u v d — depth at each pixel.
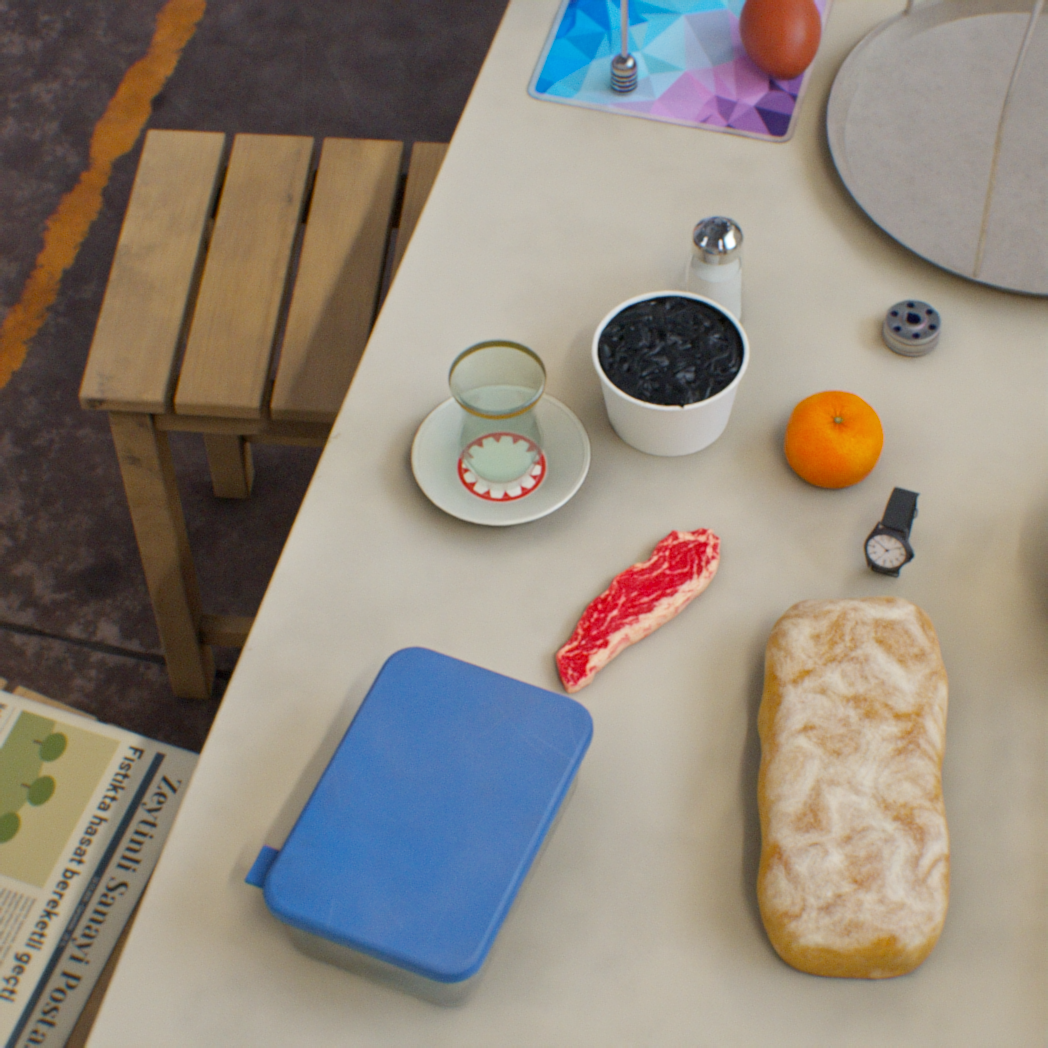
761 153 1.838
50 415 2.650
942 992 1.453
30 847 1.825
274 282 2.141
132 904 1.799
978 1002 1.449
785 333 1.739
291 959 1.465
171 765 1.865
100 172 2.854
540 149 1.840
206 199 2.197
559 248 1.784
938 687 1.522
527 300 1.756
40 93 2.929
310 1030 1.439
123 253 2.161
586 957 1.466
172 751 1.872
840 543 1.636
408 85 2.932
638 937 1.474
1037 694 1.570
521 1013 1.445
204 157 2.226
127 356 2.094
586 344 1.733
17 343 2.707
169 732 2.425
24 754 1.870
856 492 1.660
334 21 2.996
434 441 1.668
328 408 2.062
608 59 1.893
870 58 1.880
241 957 1.465
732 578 1.621
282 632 1.597
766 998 1.451
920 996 1.451
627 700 1.568
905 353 1.723
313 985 1.455
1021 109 1.861
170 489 2.207
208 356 2.094
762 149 1.840
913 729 1.494
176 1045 1.433
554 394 1.708
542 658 1.586
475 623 1.601
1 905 1.797
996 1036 1.436
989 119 1.855
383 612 1.606
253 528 2.565
